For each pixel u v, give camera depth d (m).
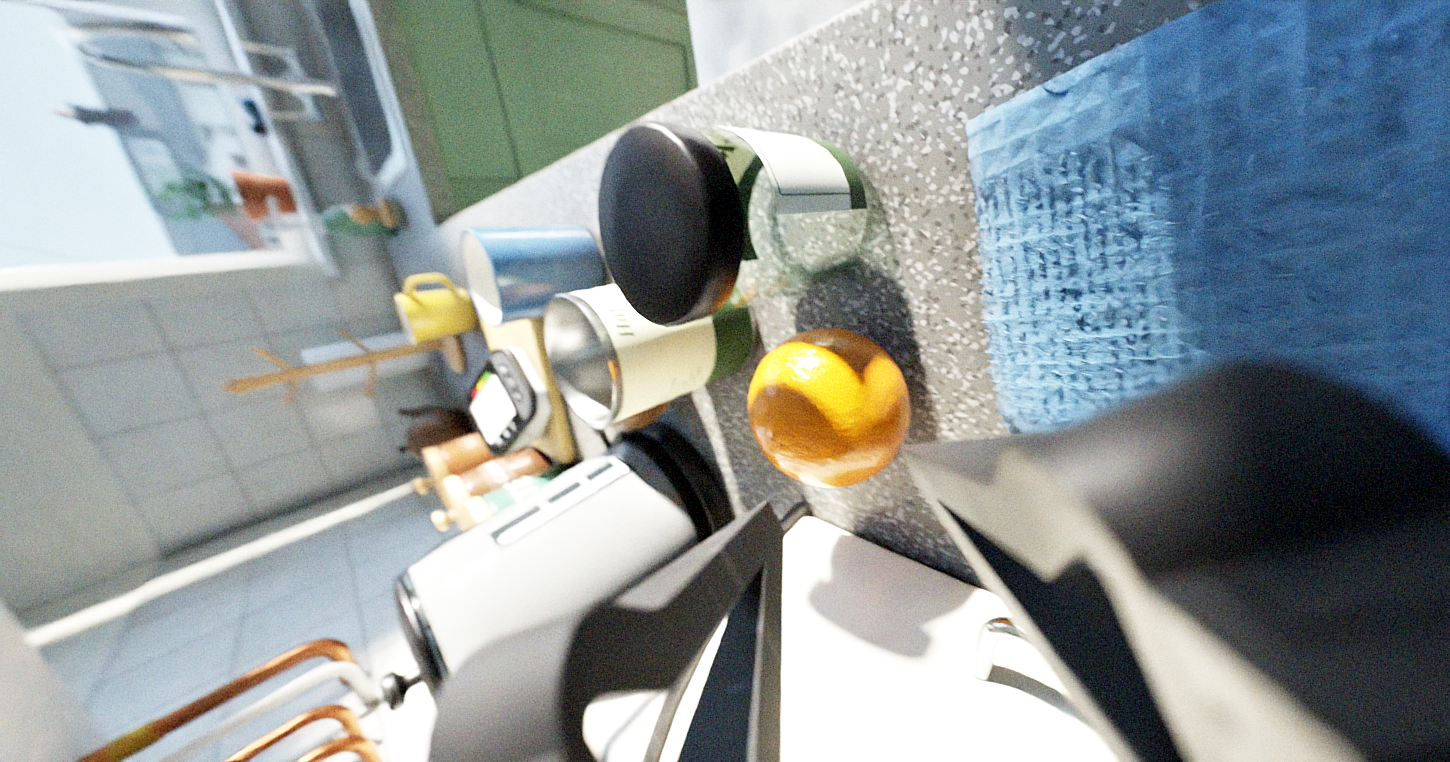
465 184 0.819
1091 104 0.130
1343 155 0.104
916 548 0.247
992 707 0.173
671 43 1.102
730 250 0.141
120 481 0.926
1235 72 0.109
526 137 0.884
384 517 1.023
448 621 0.264
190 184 0.985
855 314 0.231
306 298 1.090
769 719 0.073
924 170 0.187
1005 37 0.156
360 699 0.556
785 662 0.215
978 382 0.197
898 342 0.218
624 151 0.151
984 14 0.158
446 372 1.089
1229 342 0.126
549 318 0.252
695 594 0.070
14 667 0.424
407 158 0.762
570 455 0.588
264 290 1.038
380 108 1.028
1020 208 0.152
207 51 1.037
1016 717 0.168
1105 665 0.055
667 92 1.111
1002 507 0.050
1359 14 0.096
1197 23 0.111
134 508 0.943
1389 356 0.108
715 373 0.275
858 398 0.175
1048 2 0.145
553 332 0.259
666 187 0.141
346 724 0.496
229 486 1.038
